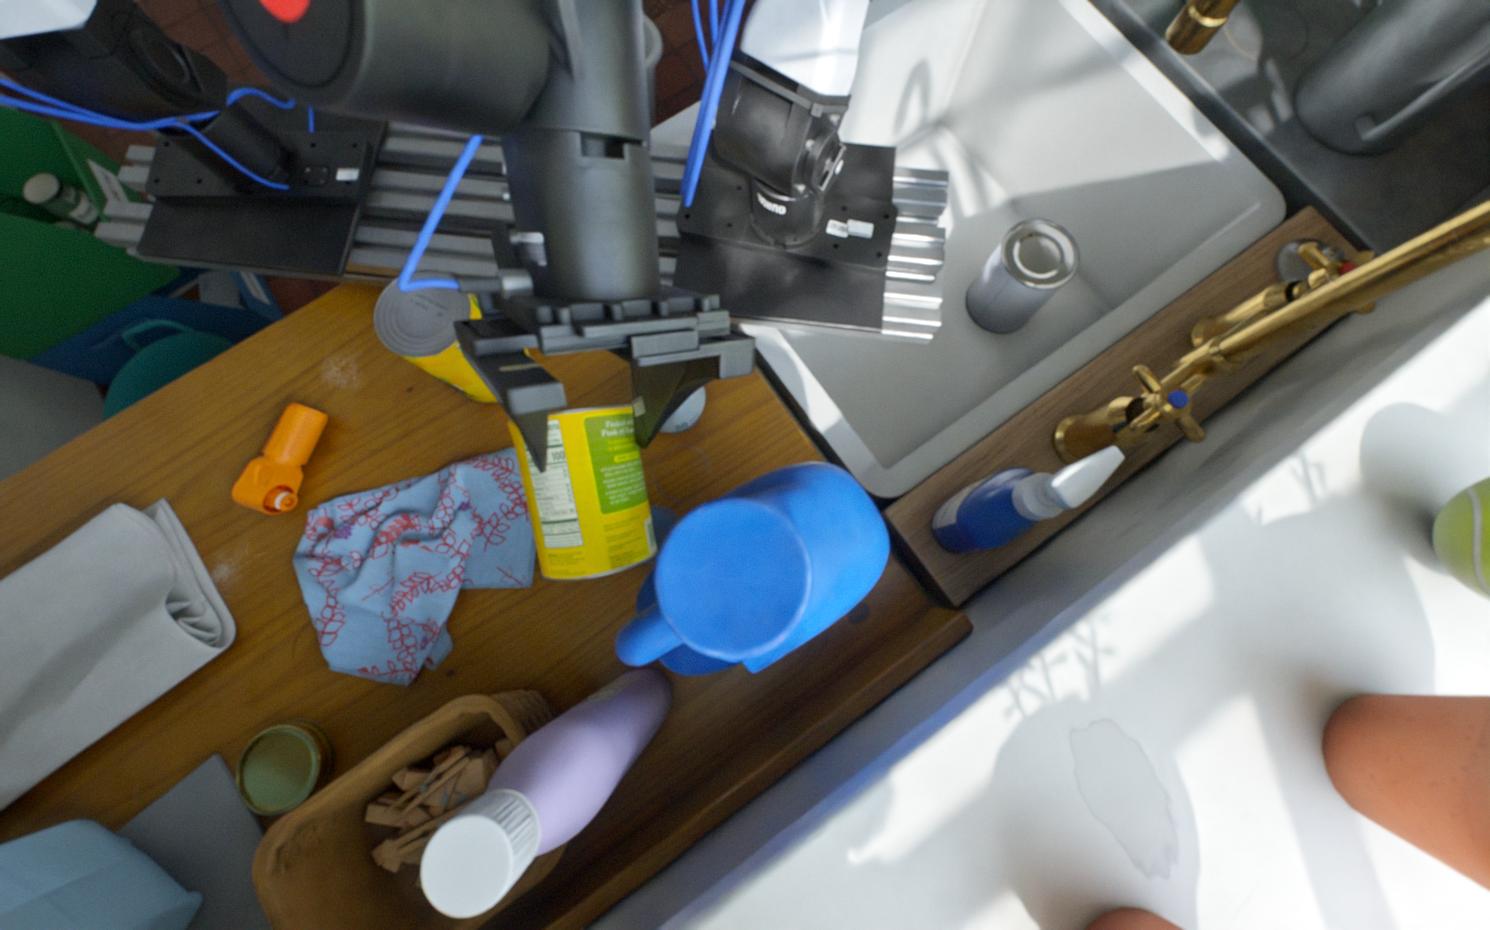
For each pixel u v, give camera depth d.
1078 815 0.218
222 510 0.467
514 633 0.447
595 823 0.419
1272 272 0.511
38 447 1.083
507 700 0.381
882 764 0.229
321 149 0.472
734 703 0.436
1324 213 0.533
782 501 0.239
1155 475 0.447
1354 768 0.208
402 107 0.130
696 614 0.171
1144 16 0.569
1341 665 0.229
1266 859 0.215
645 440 0.307
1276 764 0.222
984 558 0.458
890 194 0.474
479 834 0.195
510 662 0.442
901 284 0.464
